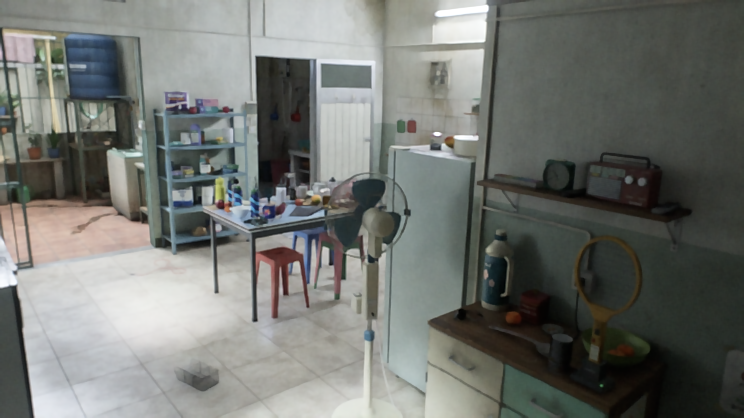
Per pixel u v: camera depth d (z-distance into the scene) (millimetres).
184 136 5467
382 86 7170
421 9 6447
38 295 4319
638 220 1937
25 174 7627
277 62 9211
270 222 3845
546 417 1836
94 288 4489
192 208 5438
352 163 6905
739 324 1729
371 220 2404
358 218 2508
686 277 1836
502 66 2303
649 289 1939
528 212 2297
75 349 3474
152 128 5346
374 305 2614
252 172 6162
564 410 1776
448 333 2148
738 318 1729
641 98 1874
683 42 1748
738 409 1763
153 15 5148
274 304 3982
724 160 1701
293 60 8809
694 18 1715
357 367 3335
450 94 6267
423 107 6624
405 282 3015
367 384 2718
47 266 4976
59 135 7807
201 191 5665
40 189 7784
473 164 2547
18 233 6012
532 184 2100
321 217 4086
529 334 2126
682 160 1797
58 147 7829
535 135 2221
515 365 1905
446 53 6233
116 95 7619
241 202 4073
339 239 2550
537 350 1997
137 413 2824
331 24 6464
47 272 4832
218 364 3332
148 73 5221
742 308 1716
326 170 6753
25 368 2242
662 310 1913
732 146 1679
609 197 1880
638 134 1898
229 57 5719
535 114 2208
